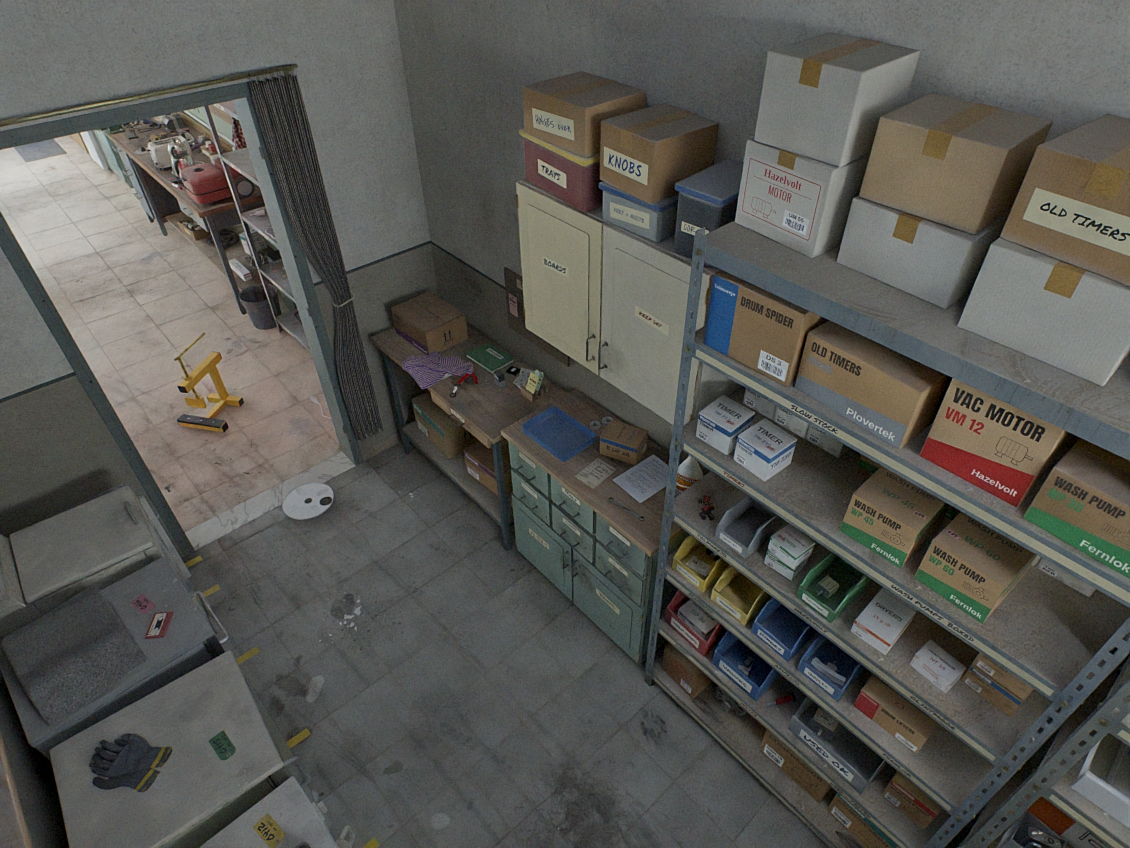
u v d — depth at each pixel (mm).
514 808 2805
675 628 2834
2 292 2639
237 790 2058
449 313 3681
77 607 2418
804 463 2101
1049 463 1521
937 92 1622
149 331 5363
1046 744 2207
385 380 4102
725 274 1799
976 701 1894
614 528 2776
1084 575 1400
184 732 2187
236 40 2756
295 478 4187
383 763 2937
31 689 2171
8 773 1030
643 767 2925
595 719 3079
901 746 2130
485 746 2990
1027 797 2114
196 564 3710
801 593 2120
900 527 1747
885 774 2423
